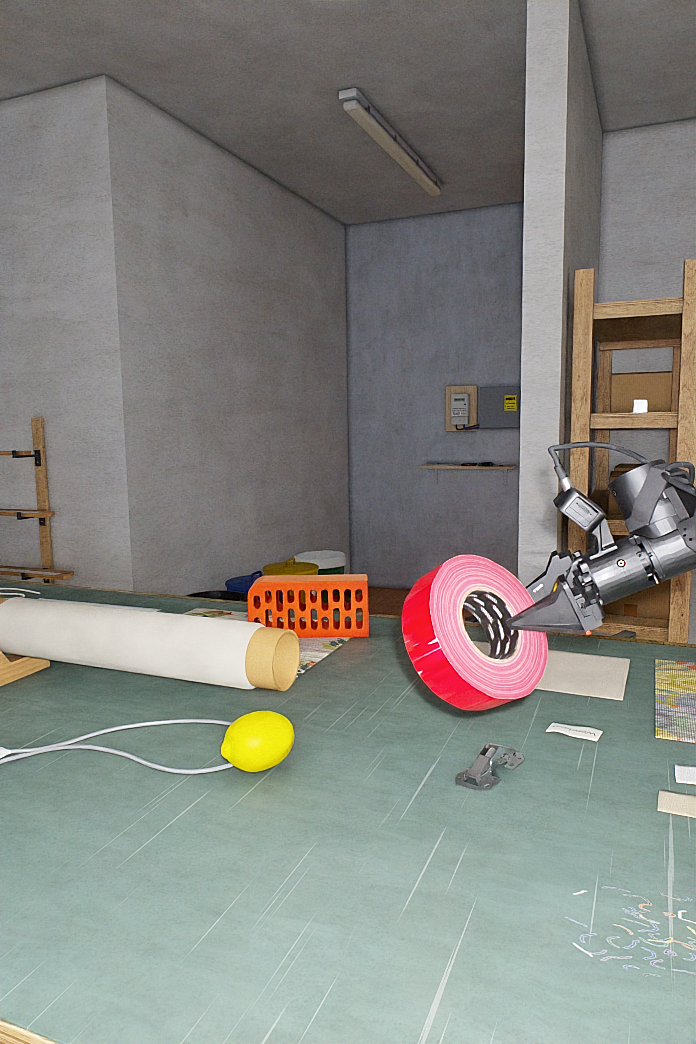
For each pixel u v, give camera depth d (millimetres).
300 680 1260
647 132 3859
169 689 1227
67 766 953
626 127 3873
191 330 3867
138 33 2873
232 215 4194
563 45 2467
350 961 599
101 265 3339
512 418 5270
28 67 3129
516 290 5248
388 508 5852
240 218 4275
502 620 787
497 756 920
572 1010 545
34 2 2654
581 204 3056
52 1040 529
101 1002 560
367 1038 523
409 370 5639
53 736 1047
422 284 5514
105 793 881
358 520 5970
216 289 4071
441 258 5432
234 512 4334
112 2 2662
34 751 988
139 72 3189
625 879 700
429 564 5774
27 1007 556
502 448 5431
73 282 3415
